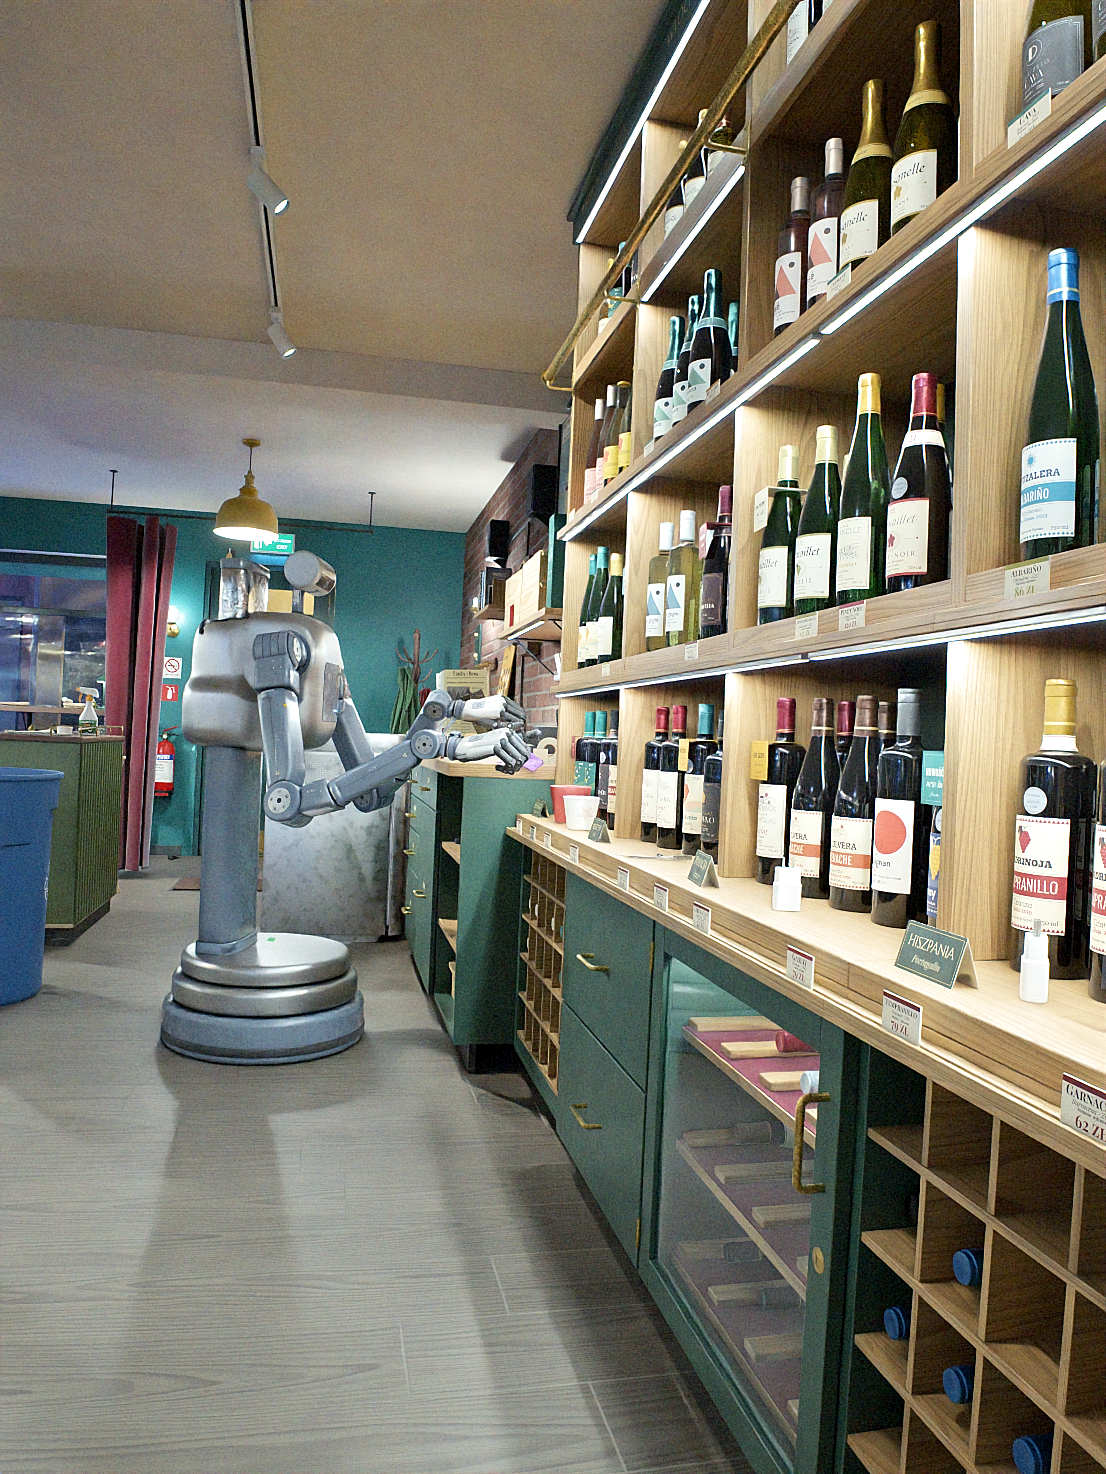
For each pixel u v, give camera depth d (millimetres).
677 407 2122
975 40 1066
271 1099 2625
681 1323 1455
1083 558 891
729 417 1875
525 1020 2791
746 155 1692
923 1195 938
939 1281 938
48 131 2627
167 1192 2058
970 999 894
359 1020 3135
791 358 1469
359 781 2671
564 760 2920
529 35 2210
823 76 1532
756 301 1689
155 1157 2224
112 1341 1533
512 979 2923
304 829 4598
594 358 2702
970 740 1063
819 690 1714
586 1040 2050
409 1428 1376
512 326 3859
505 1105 2669
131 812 6169
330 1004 3017
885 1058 1043
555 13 2134
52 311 3841
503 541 5871
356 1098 2666
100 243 3272
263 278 3512
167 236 3216
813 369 1614
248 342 4103
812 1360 1070
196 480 6507
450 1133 2460
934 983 954
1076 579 899
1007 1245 840
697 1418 1424
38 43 2264
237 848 3076
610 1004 1894
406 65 2330
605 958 1942
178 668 7421
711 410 1748
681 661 1846
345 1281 1757
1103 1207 743
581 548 2930
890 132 1666
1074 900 984
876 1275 1042
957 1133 942
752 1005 1275
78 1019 3228
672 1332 1644
